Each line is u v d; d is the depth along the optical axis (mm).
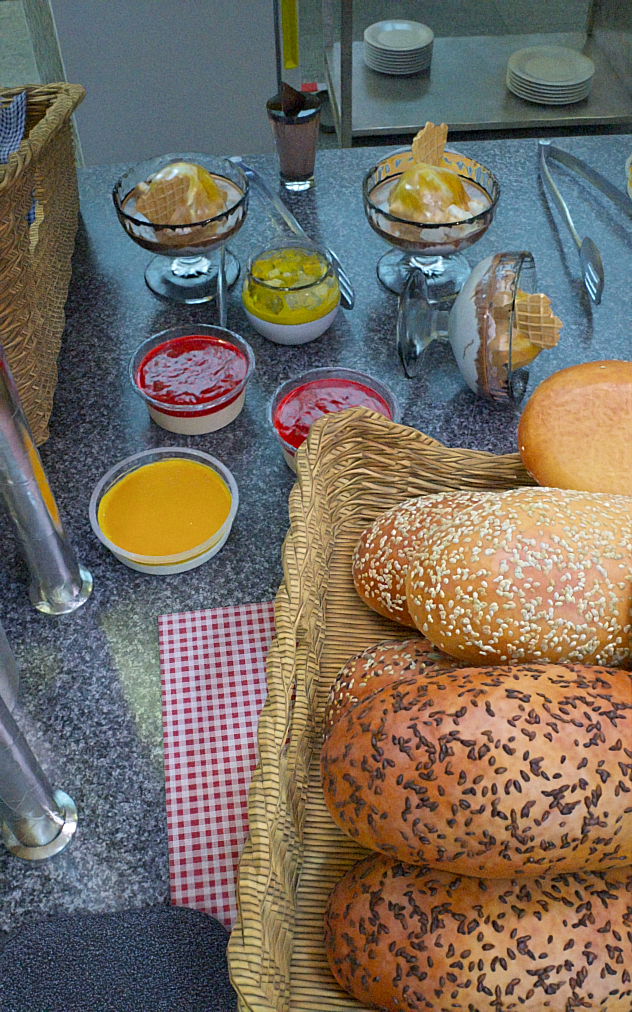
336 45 2517
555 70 2300
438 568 476
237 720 570
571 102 2271
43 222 706
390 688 447
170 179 734
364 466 625
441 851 407
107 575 640
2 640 544
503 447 708
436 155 797
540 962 408
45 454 711
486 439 714
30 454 525
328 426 585
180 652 600
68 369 770
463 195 770
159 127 1827
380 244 869
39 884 511
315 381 713
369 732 429
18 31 3155
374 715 434
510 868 409
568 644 460
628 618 462
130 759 556
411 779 408
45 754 559
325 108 2617
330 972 473
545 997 406
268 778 440
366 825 420
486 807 398
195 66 1768
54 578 599
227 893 506
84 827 531
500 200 914
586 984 407
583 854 408
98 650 604
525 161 958
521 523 470
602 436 546
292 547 526
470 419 727
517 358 695
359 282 835
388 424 600
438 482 630
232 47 1769
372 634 598
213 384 710
